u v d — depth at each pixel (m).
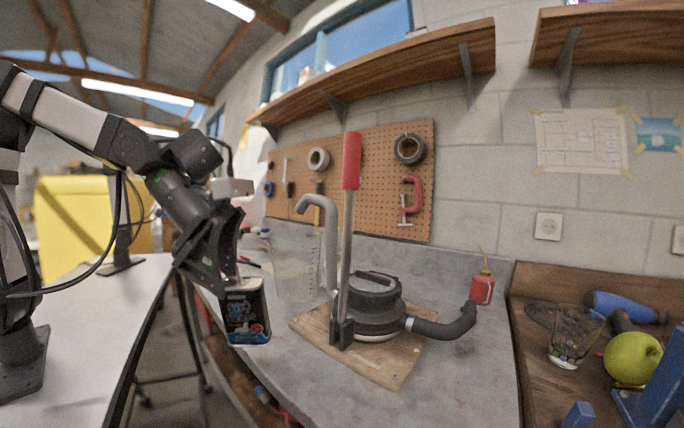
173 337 1.156
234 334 0.251
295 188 1.161
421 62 0.550
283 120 1.169
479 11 0.490
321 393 0.227
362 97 0.854
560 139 0.406
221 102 2.270
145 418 0.510
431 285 0.622
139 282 0.428
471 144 0.593
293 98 0.877
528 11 0.381
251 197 1.589
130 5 0.903
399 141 0.687
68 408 0.078
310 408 0.200
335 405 0.207
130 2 0.862
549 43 0.307
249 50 1.712
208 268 0.230
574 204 0.393
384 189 0.797
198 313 1.551
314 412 0.194
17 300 0.088
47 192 0.661
